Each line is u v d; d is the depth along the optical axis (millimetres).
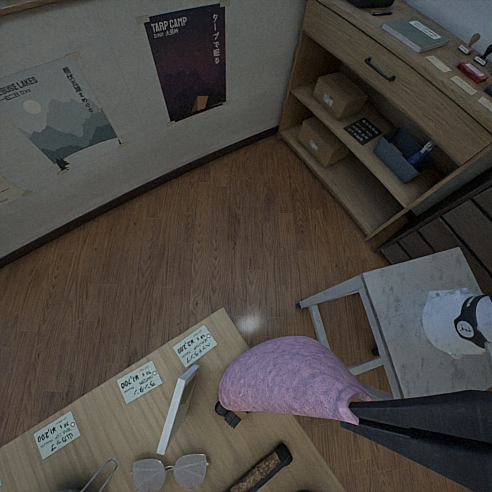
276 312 1193
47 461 343
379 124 1237
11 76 579
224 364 445
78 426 371
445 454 112
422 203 1371
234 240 1319
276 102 1400
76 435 364
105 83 761
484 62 722
